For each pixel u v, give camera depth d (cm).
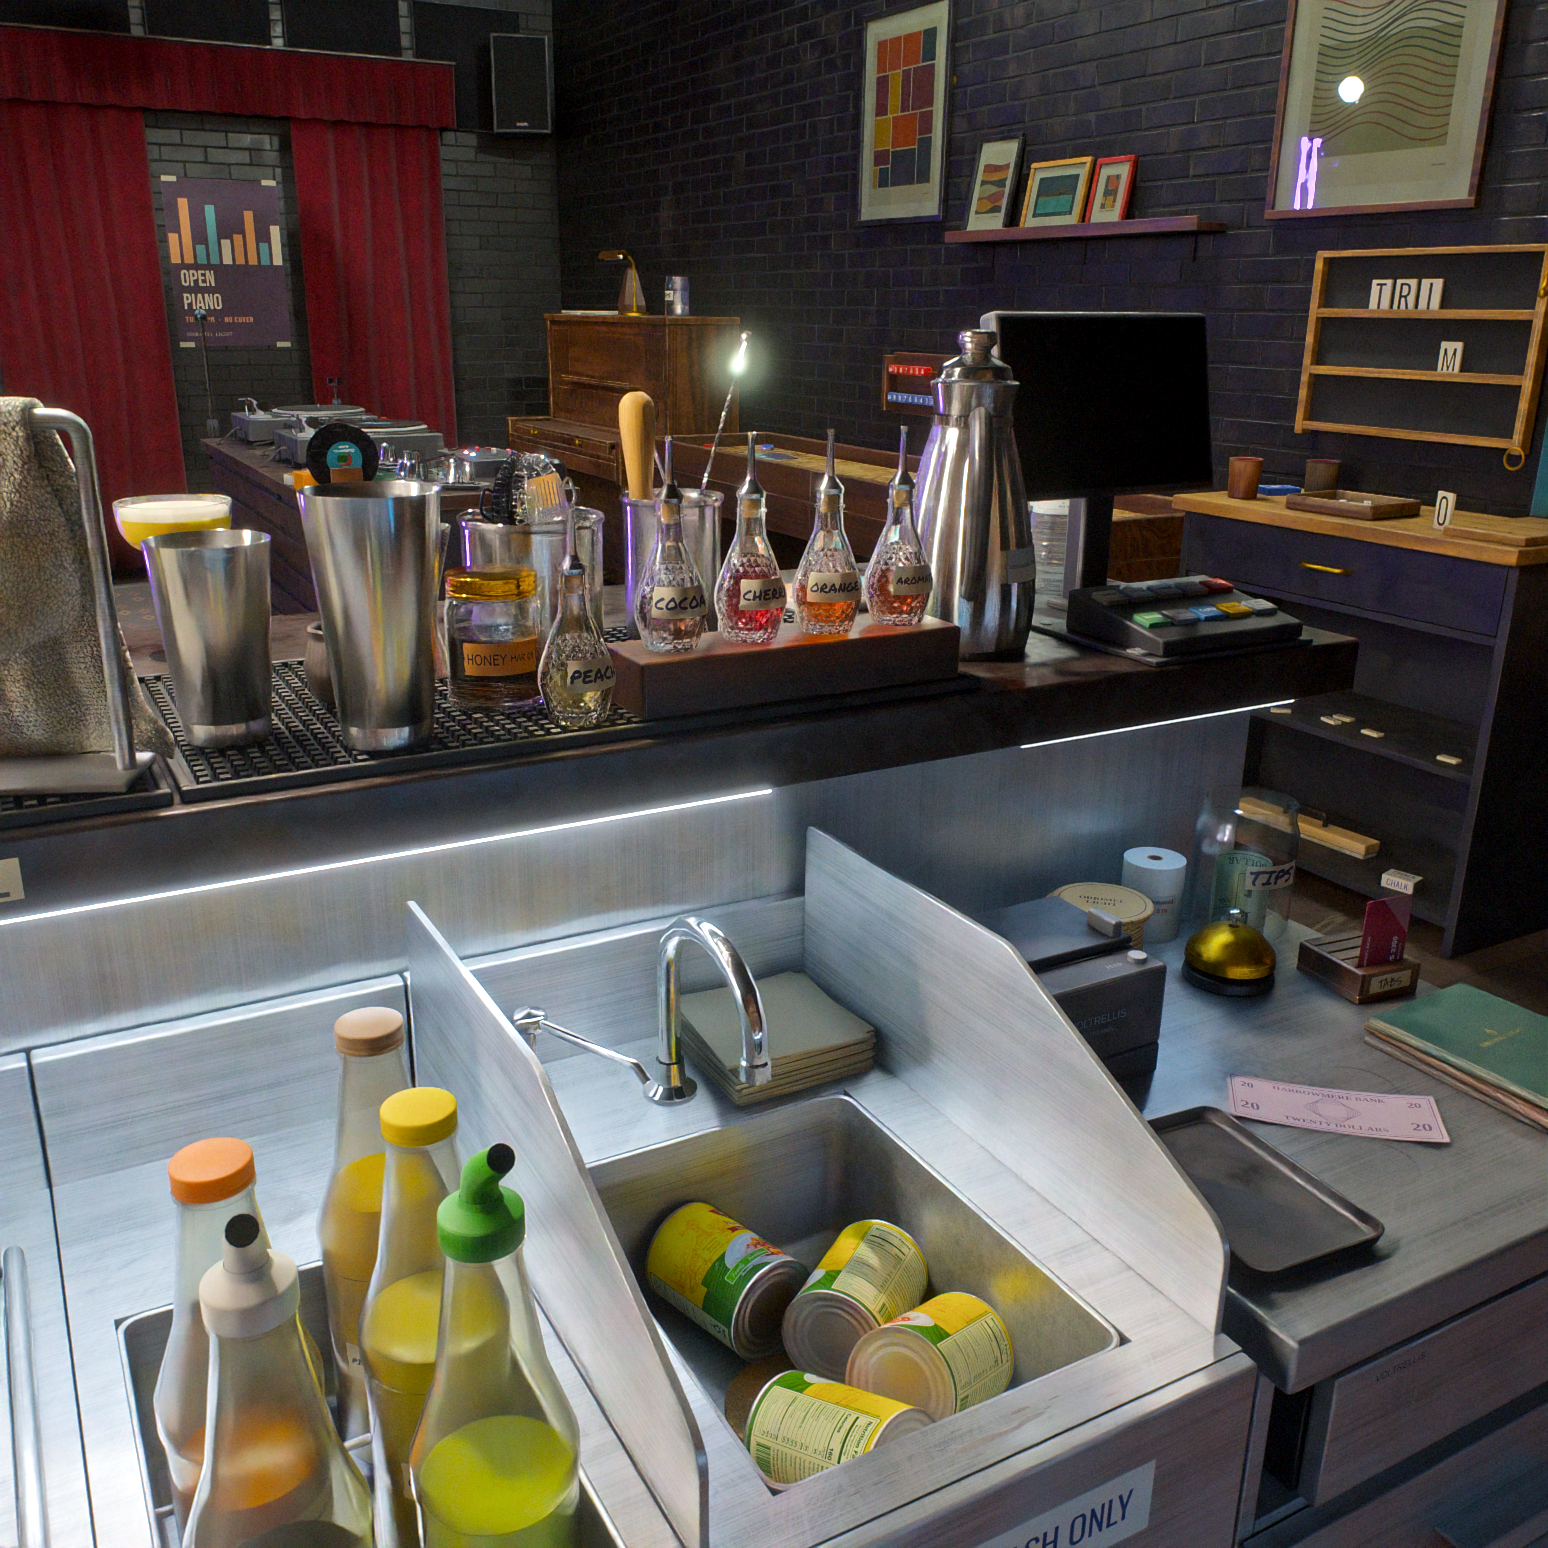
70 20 661.7
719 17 613.0
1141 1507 82.3
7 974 96.3
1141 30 406.4
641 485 124.8
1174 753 145.1
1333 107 354.0
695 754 103.6
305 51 692.5
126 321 698.2
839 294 562.5
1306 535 333.5
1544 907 329.0
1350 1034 122.4
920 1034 110.8
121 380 702.5
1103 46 420.1
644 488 125.0
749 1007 96.4
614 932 117.2
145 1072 100.6
